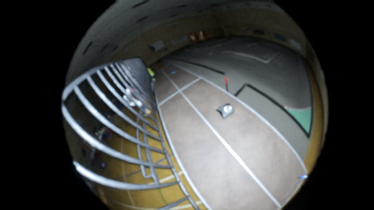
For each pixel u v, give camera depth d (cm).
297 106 100.5
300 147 50.8
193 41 1203.8
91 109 16.5
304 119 70.7
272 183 25.8
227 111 89.5
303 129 61.7
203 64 387.1
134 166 155.2
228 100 100.9
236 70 271.0
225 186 44.9
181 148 81.6
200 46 792.0
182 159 73.4
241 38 753.5
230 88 222.8
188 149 78.8
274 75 193.1
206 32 1150.8
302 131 64.1
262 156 48.8
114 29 229.4
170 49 1116.1
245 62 293.3
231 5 467.5
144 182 120.3
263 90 177.7
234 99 98.6
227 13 696.5
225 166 57.4
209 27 1090.8
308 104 72.0
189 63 462.7
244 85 202.4
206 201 38.7
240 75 245.8
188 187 104.0
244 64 284.4
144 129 60.6
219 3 492.7
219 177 52.4
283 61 223.0
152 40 873.9
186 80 166.8
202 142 79.2
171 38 996.2
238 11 516.4
